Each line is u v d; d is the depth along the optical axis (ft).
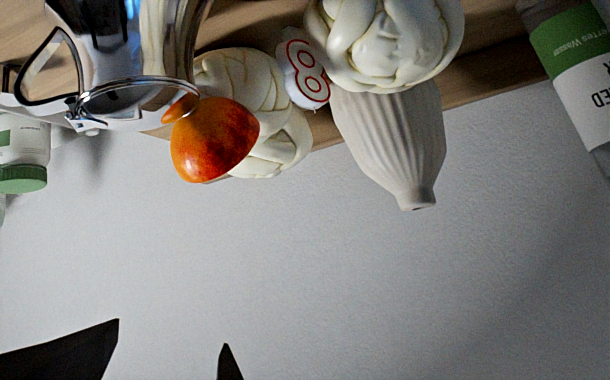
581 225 1.620
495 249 1.725
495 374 1.612
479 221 1.779
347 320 1.905
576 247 1.608
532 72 1.794
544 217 1.680
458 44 1.252
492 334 1.651
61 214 2.942
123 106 1.119
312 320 1.975
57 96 1.197
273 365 1.998
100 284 2.610
